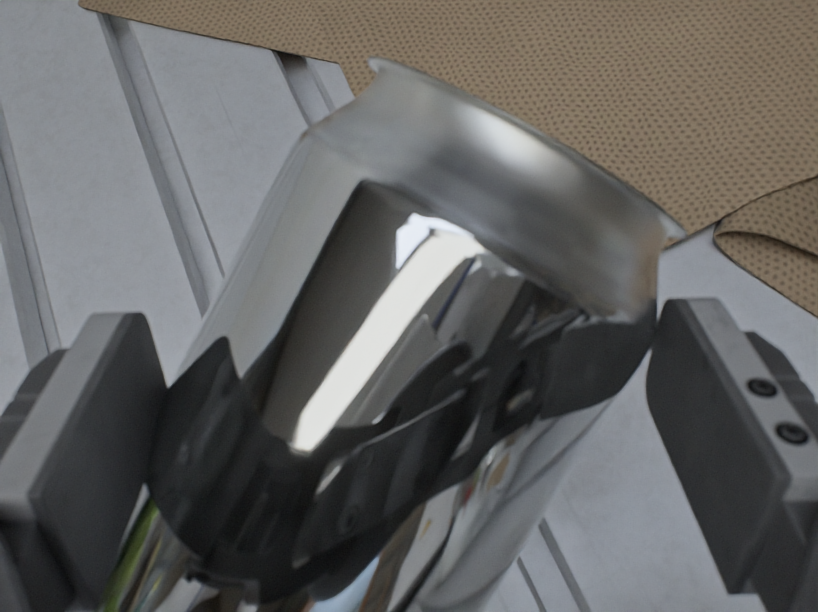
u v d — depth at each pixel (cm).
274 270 9.4
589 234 8.9
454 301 8.4
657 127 20.8
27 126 24.0
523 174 8.7
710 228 19.7
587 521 17.1
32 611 7.6
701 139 20.1
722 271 19.2
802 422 8.1
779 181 18.7
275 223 9.7
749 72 20.5
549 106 21.6
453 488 9.1
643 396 18.1
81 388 8.9
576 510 17.3
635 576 16.5
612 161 20.6
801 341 18.2
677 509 17.0
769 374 8.8
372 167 8.9
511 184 8.7
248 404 9.3
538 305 8.5
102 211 22.3
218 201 22.0
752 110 20.0
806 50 20.3
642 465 17.5
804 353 18.1
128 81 25.1
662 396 10.8
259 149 22.5
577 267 8.7
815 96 19.7
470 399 8.7
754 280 19.0
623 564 16.7
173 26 24.9
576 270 8.7
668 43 21.9
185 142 23.0
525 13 23.1
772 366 9.6
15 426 8.9
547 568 17.9
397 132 9.1
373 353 8.7
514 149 8.8
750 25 21.3
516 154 8.8
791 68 20.2
